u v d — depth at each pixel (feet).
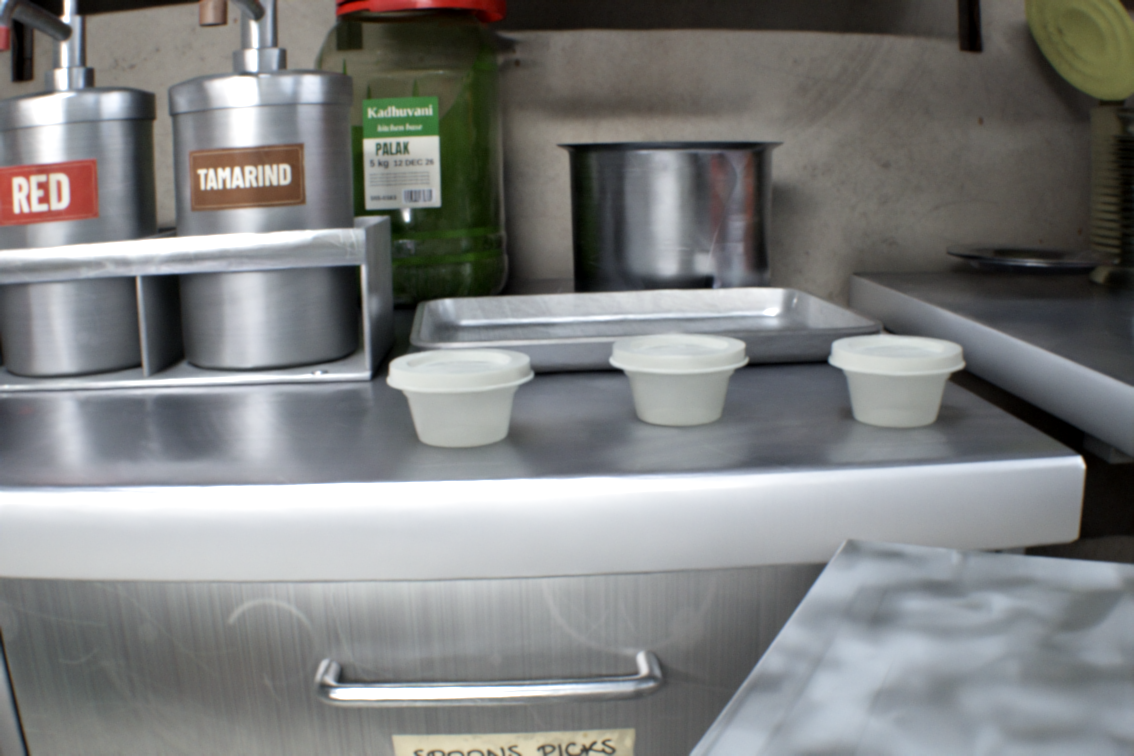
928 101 3.665
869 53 3.625
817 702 0.829
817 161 3.689
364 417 1.793
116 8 3.467
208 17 1.785
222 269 2.043
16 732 1.598
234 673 1.584
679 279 2.845
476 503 1.437
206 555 1.434
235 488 1.427
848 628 0.961
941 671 0.864
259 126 2.032
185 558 1.434
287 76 2.029
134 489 1.421
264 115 2.031
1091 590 1.000
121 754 1.604
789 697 0.840
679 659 1.611
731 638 1.608
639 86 3.615
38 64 3.485
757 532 1.464
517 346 2.067
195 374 2.113
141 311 2.063
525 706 1.614
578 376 2.086
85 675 1.575
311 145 2.090
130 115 2.103
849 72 3.635
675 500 1.450
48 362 2.091
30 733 1.591
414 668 1.594
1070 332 2.466
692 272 2.843
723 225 2.839
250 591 1.560
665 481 1.449
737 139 3.663
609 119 3.631
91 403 1.932
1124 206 3.224
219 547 1.433
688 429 1.670
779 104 3.647
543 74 3.593
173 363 2.238
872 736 0.770
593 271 2.952
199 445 1.628
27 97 1.992
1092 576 1.035
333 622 1.574
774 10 3.585
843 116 3.663
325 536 1.437
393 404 1.884
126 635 1.565
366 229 2.068
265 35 2.139
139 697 1.585
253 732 1.604
